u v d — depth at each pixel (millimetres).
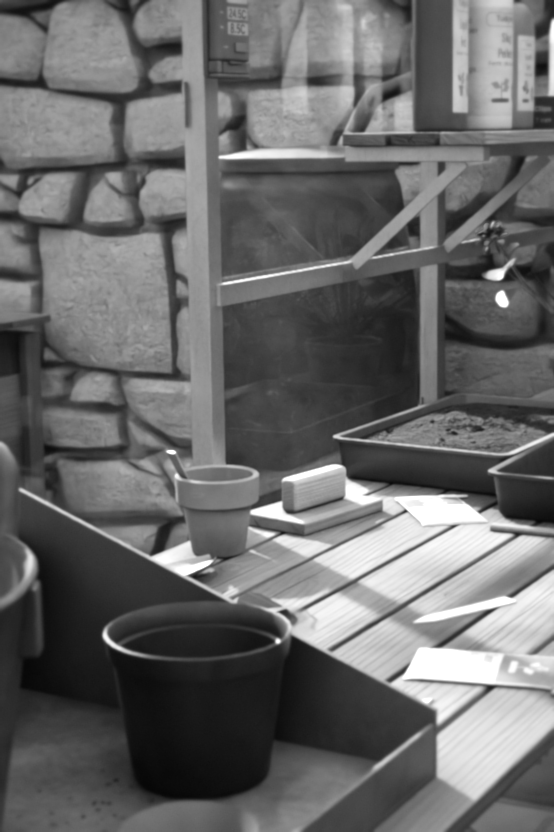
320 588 1574
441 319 2356
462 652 1365
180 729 1056
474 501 1927
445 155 1982
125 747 1166
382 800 1040
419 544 1741
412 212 2025
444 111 2006
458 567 1641
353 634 1435
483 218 2294
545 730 1198
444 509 1868
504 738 1184
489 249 2351
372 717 1131
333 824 979
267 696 1076
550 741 1200
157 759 1071
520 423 2150
